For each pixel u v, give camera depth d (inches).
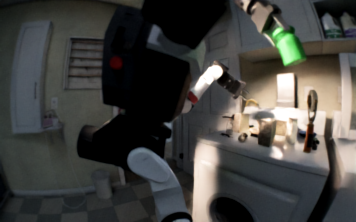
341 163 9.62
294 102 33.56
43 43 32.65
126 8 11.93
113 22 11.67
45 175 38.26
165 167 15.61
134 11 12.28
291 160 14.58
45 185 37.48
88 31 47.67
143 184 64.83
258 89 46.72
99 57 52.46
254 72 47.46
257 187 16.98
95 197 47.96
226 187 21.71
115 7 53.00
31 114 32.78
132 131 14.57
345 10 11.14
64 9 37.93
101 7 48.84
